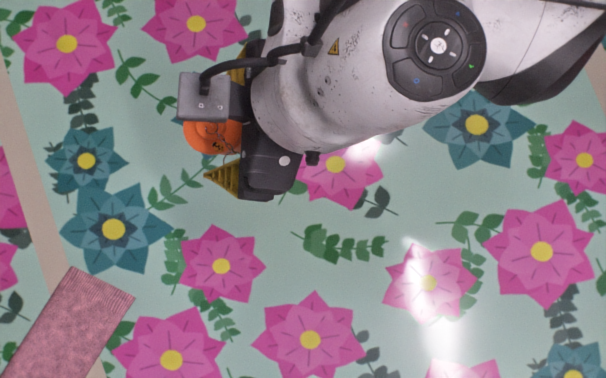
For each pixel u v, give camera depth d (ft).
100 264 4.046
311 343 3.972
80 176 4.117
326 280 4.019
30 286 4.033
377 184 4.090
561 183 4.078
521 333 3.965
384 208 4.070
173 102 4.170
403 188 4.085
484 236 4.042
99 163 4.126
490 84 2.906
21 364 3.946
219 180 3.411
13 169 4.126
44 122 4.163
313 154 2.996
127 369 3.963
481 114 4.139
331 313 3.993
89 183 4.110
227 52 4.208
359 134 2.855
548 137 4.116
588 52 2.851
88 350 3.952
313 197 4.084
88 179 4.114
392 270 4.022
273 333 3.982
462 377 3.936
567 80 2.889
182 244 4.056
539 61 2.839
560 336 3.960
